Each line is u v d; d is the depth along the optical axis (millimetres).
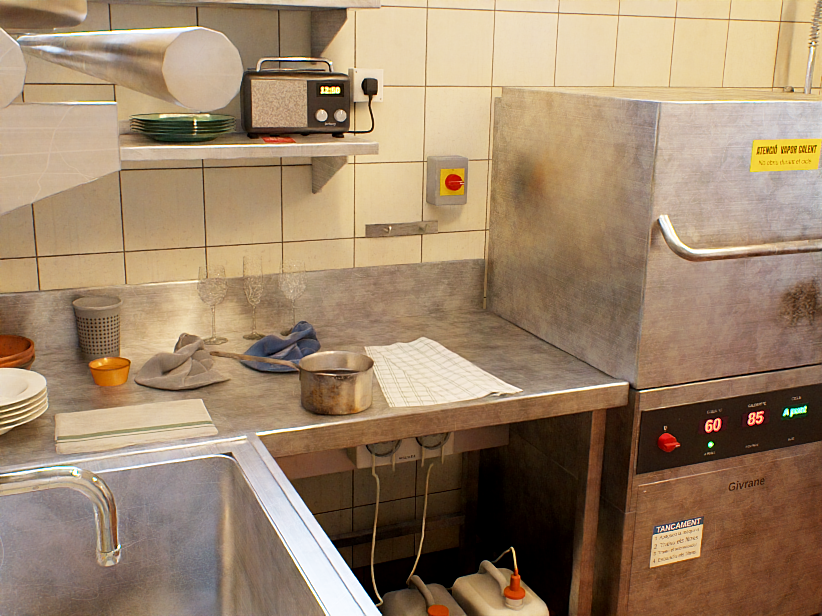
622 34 2798
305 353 2308
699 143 2064
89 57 469
